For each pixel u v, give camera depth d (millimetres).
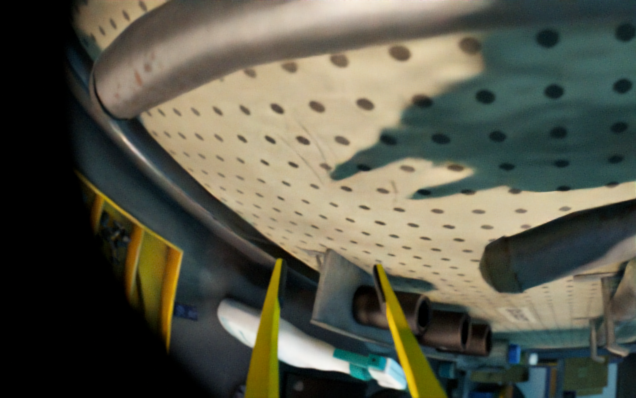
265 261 435
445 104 154
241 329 330
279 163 211
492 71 139
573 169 183
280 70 148
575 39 126
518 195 206
